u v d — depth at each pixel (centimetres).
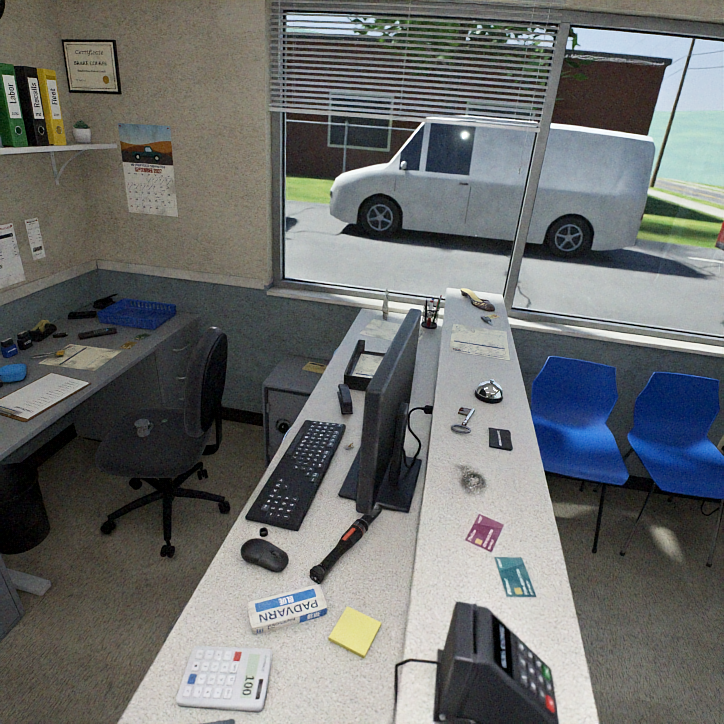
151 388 246.8
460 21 188.0
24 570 193.3
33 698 149.7
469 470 109.1
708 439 233.0
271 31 203.0
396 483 126.0
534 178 218.2
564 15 188.8
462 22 187.4
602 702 162.6
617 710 160.3
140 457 195.0
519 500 101.0
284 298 260.3
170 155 237.4
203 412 184.6
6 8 191.2
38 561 198.0
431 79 198.2
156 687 77.1
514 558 86.6
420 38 193.7
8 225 211.8
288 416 247.4
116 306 261.8
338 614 92.3
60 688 153.5
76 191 249.3
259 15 202.9
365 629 88.8
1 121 175.7
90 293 272.3
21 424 164.6
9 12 192.9
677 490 203.6
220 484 251.1
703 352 227.4
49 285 240.1
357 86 205.1
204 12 206.2
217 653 81.7
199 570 201.8
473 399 138.8
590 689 65.6
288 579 98.7
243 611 91.2
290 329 267.9
